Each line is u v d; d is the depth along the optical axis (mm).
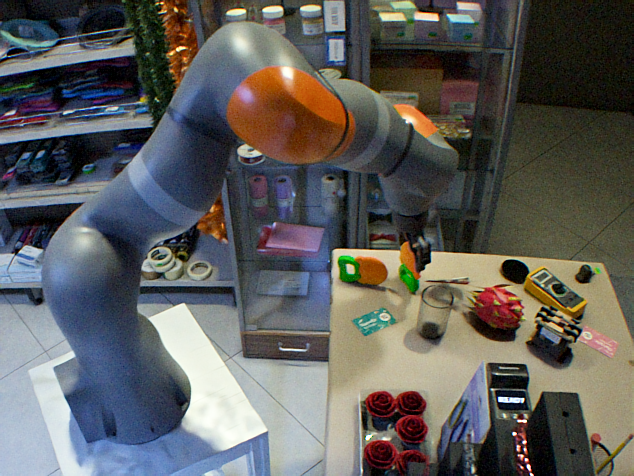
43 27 2021
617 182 2569
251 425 1177
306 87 658
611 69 2777
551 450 622
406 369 1132
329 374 1174
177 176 788
